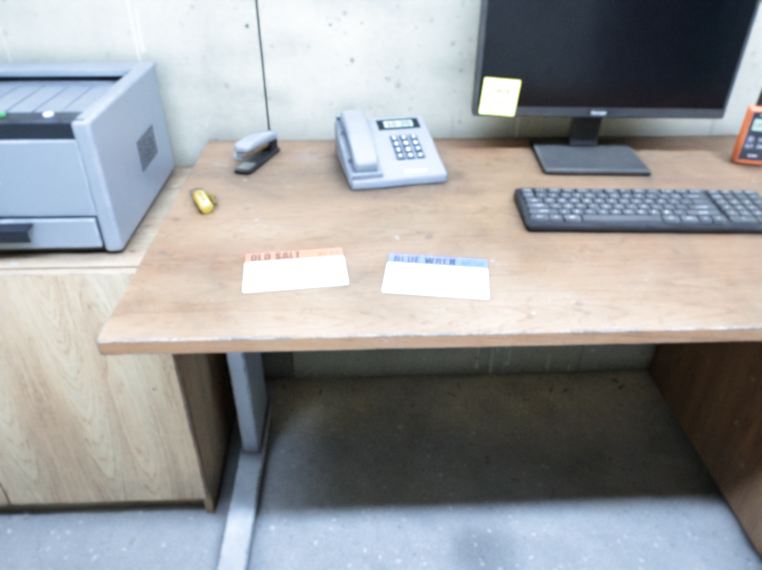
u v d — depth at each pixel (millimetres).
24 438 1216
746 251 954
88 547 1330
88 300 1039
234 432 1610
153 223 1155
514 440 1590
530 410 1681
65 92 1150
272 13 1225
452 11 1236
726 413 1394
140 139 1146
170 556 1312
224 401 1524
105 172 983
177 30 1237
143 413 1190
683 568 1292
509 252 949
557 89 1175
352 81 1306
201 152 1382
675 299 842
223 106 1326
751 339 801
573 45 1129
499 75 1164
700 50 1127
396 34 1256
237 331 779
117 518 1391
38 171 964
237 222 1031
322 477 1489
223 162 1254
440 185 1161
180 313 811
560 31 1117
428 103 1339
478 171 1218
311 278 881
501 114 1205
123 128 1063
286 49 1265
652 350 1763
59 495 1316
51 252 1063
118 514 1399
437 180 1163
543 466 1519
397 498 1438
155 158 1230
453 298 843
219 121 1344
